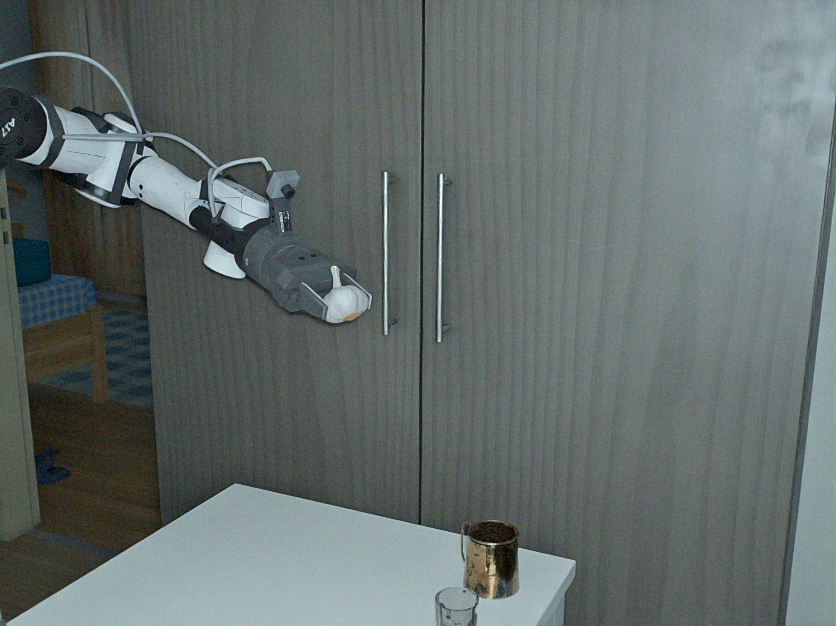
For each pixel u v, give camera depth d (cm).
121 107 557.6
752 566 124.6
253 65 142.4
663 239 120.4
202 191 132.5
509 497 138.9
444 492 143.8
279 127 142.8
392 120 134.0
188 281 157.5
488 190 129.7
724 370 120.6
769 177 113.1
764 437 120.2
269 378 154.3
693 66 114.3
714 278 118.6
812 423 167.1
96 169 137.5
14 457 274.5
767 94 111.2
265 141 144.5
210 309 156.7
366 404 146.7
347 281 121.7
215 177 132.7
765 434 120.1
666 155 118.0
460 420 139.8
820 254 114.3
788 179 112.2
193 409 163.3
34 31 574.1
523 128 125.6
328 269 121.0
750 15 110.2
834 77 107.7
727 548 125.6
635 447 128.3
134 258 579.2
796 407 117.6
